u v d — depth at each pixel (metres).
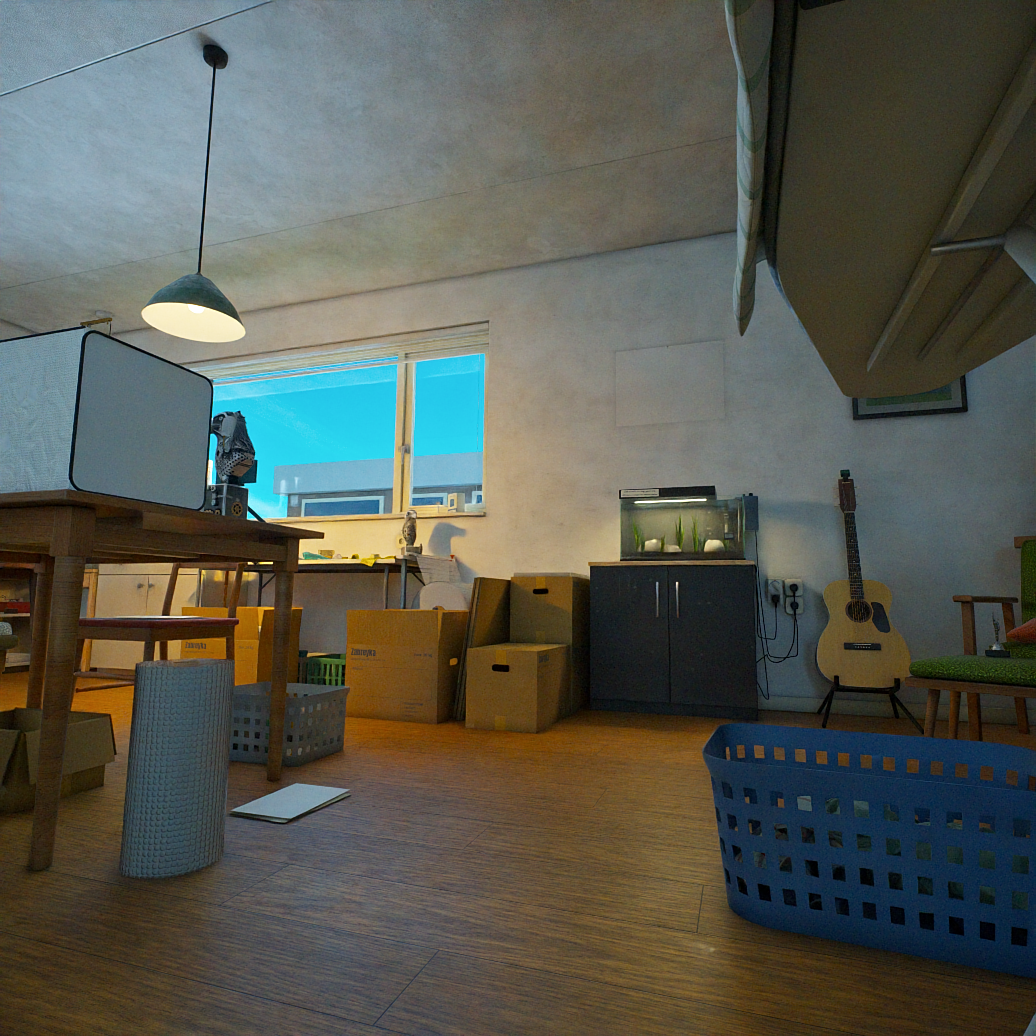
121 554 2.190
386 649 2.953
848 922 1.038
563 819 1.611
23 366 1.405
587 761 2.197
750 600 3.034
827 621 3.268
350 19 2.346
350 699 2.985
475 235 3.727
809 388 3.431
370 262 4.039
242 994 0.887
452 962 0.970
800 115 0.418
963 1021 0.845
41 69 2.584
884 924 1.019
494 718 2.722
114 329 5.093
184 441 1.594
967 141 0.440
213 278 4.262
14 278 4.290
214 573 4.171
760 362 3.529
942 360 0.834
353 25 2.371
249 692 2.409
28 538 1.379
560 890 1.216
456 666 3.030
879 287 0.644
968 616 2.375
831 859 1.049
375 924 1.081
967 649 2.364
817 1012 0.861
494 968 0.956
